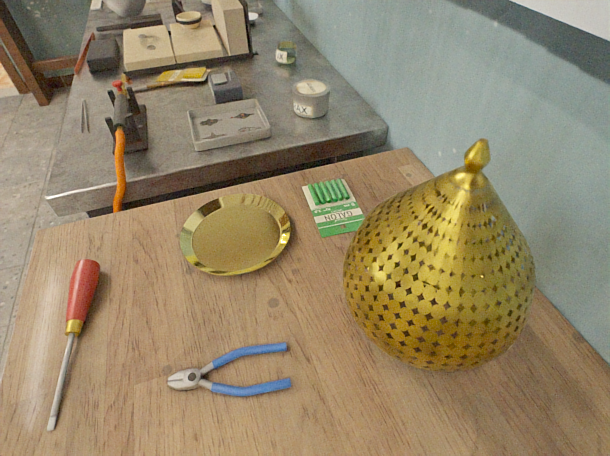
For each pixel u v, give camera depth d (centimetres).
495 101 44.2
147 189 62.8
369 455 32.8
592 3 31.5
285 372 38.1
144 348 40.2
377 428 34.3
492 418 34.6
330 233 51.2
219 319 42.5
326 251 49.1
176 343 40.5
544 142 39.2
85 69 91.1
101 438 34.2
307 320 42.1
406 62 59.9
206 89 82.3
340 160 76.3
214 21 113.6
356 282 33.3
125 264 48.3
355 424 34.5
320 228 51.9
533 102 39.3
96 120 74.0
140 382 37.7
